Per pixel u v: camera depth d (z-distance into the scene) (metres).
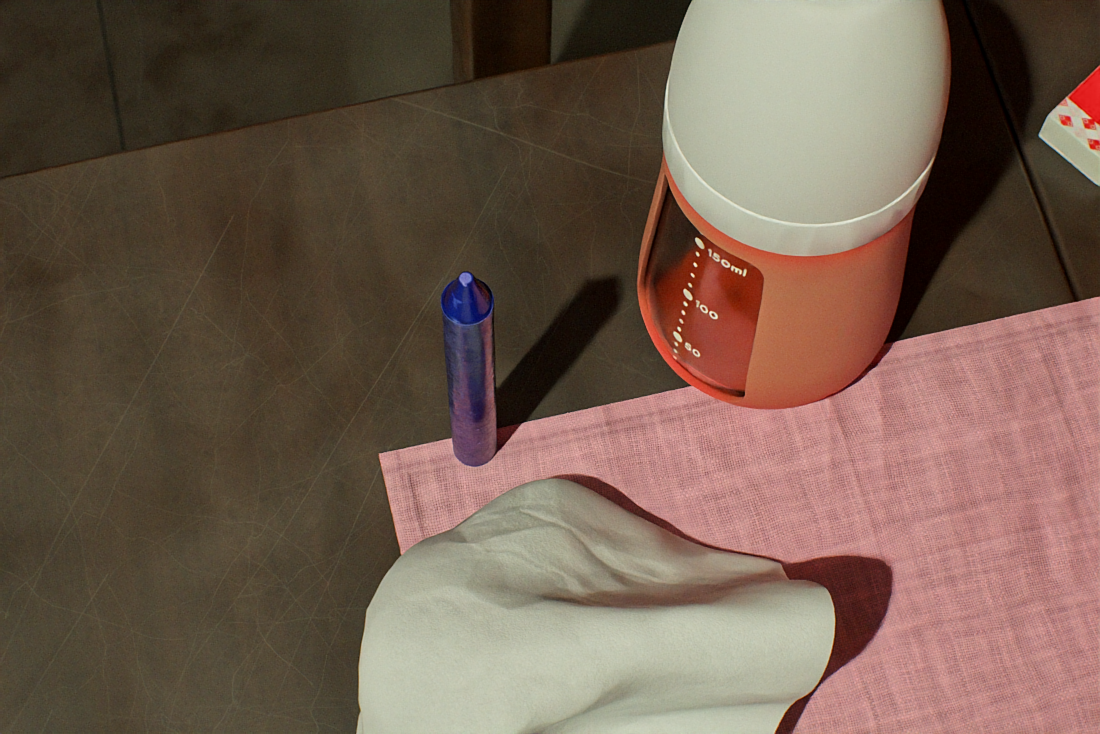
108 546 0.505
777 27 0.392
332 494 0.511
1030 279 0.538
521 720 0.418
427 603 0.439
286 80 1.452
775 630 0.428
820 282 0.455
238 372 0.524
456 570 0.450
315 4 1.477
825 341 0.481
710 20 0.407
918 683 0.494
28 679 0.491
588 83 0.559
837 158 0.409
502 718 0.418
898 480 0.514
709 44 0.408
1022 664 0.496
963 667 0.496
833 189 0.418
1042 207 0.549
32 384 0.521
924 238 0.543
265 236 0.539
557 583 0.450
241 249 0.537
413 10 1.477
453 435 0.501
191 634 0.496
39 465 0.513
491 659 0.422
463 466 0.514
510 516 0.474
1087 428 0.521
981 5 0.572
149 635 0.496
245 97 1.446
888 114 0.404
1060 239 0.544
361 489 0.512
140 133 1.433
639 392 0.524
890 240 0.454
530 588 0.445
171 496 0.510
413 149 0.550
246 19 1.471
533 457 0.515
